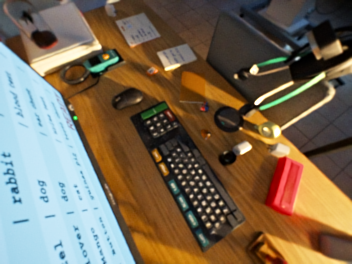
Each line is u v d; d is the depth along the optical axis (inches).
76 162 8.58
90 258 5.45
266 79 17.96
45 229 4.49
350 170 45.53
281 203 14.33
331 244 13.27
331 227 14.81
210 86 21.82
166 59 23.57
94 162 11.20
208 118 19.71
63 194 6.07
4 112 5.66
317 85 14.47
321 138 49.69
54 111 9.76
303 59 12.70
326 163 46.38
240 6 79.76
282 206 14.25
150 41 25.71
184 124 19.36
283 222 14.98
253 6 72.46
